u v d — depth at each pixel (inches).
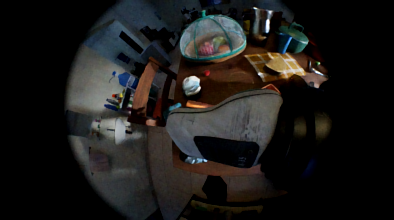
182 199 26.38
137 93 10.25
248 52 9.50
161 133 48.80
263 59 7.95
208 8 54.75
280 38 4.34
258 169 4.86
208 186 18.91
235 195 18.81
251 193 15.86
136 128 45.53
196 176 31.07
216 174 6.59
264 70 7.60
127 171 25.00
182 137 2.09
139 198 18.96
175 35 85.69
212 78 10.68
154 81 74.84
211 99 9.80
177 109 2.49
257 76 8.01
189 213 15.81
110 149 20.75
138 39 40.68
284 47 4.87
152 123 11.52
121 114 34.73
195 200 20.94
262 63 7.91
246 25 34.03
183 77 13.11
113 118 28.22
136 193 20.11
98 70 15.95
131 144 37.35
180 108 2.50
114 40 39.82
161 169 40.16
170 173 36.81
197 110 2.10
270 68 6.35
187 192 28.10
